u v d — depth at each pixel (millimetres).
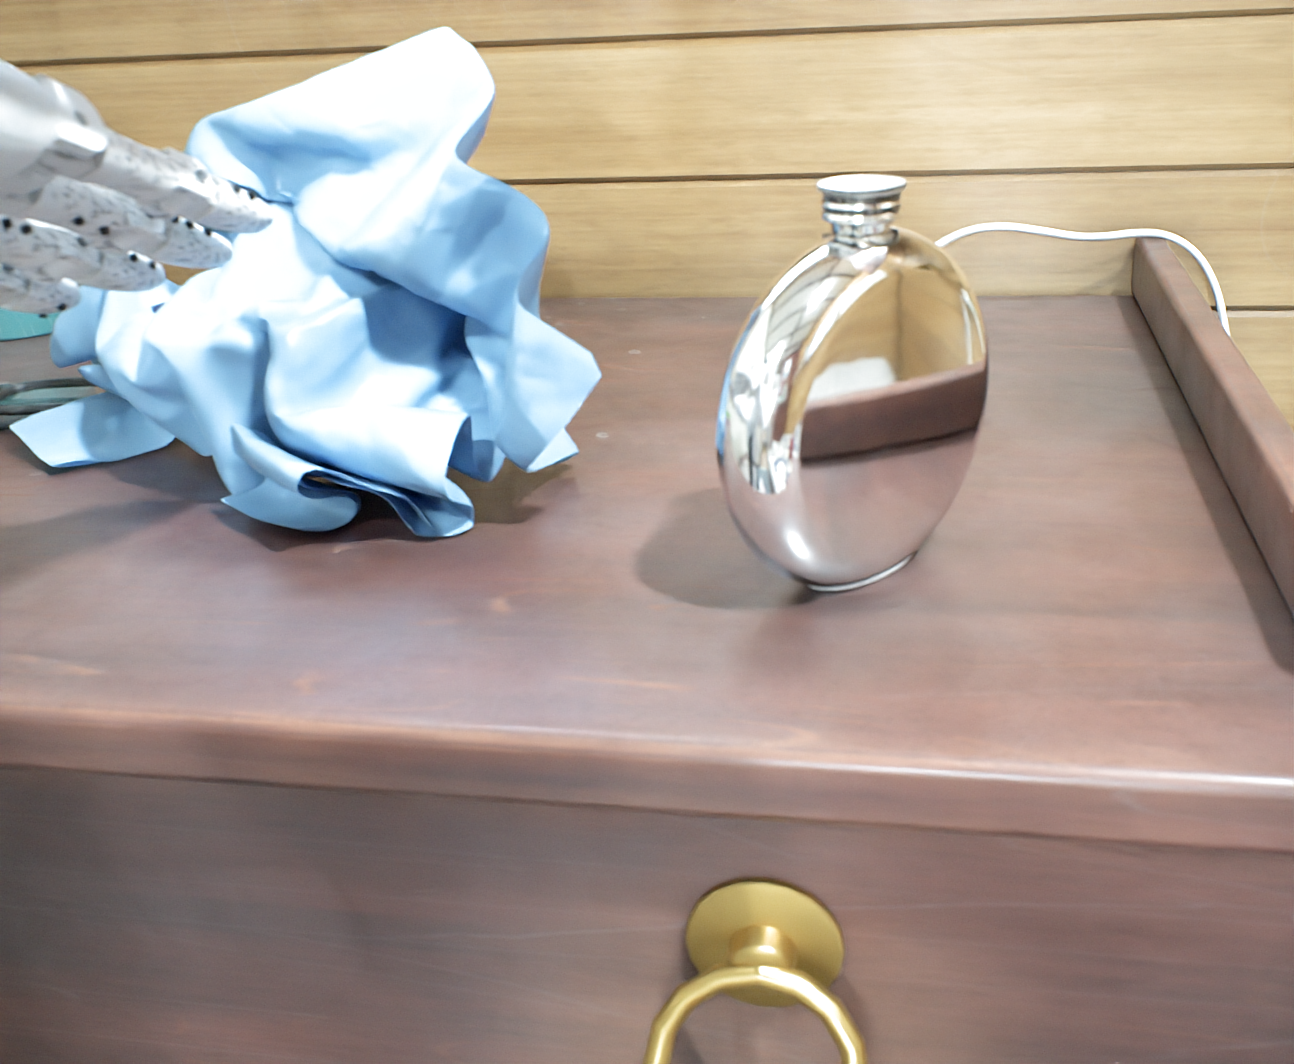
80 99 318
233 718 352
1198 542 418
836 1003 345
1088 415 528
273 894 388
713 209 718
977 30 661
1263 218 670
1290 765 308
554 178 727
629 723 338
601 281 745
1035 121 671
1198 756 313
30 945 415
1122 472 473
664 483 485
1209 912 333
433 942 384
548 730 338
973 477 476
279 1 716
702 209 719
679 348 643
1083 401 543
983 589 396
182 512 484
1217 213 673
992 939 348
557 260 745
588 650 374
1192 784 307
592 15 689
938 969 355
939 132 681
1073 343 617
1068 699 338
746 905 354
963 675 352
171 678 372
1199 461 478
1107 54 653
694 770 329
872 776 321
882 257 364
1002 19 655
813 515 369
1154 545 417
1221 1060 350
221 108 745
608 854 360
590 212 731
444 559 435
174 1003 414
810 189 705
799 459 359
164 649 388
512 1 694
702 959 365
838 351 358
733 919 356
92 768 365
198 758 357
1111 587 393
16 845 399
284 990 403
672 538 441
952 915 347
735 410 357
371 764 347
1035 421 525
